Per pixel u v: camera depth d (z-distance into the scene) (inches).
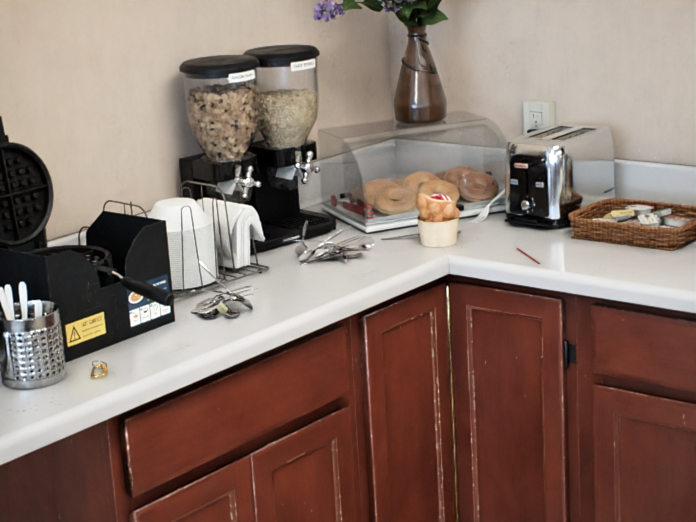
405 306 125.81
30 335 100.99
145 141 132.26
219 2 137.15
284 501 117.25
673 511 121.46
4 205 114.14
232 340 109.63
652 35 137.73
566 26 143.17
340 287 121.04
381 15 155.49
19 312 104.78
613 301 120.84
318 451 119.74
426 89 142.30
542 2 144.20
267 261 129.86
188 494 108.34
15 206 115.44
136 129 131.26
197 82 136.26
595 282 119.47
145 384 102.46
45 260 104.50
